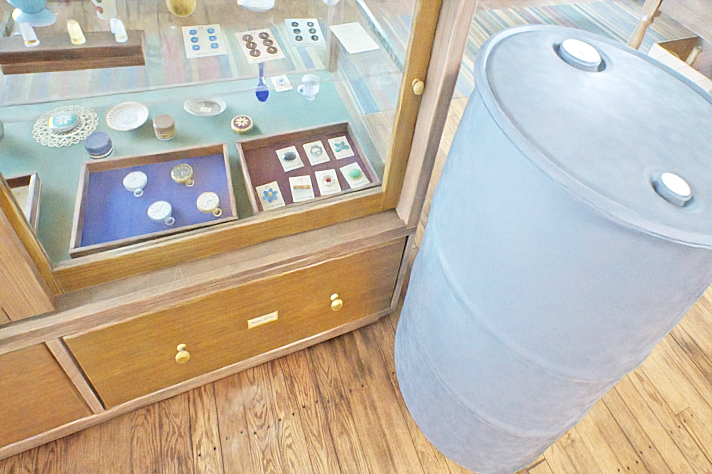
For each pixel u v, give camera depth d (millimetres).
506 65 657
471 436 861
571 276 550
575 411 744
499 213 596
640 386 1190
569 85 646
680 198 501
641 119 612
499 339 669
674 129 607
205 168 915
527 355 652
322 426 1004
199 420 974
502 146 579
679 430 1125
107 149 894
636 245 500
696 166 554
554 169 503
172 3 735
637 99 649
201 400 1002
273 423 993
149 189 855
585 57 705
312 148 994
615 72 698
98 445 915
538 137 543
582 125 578
